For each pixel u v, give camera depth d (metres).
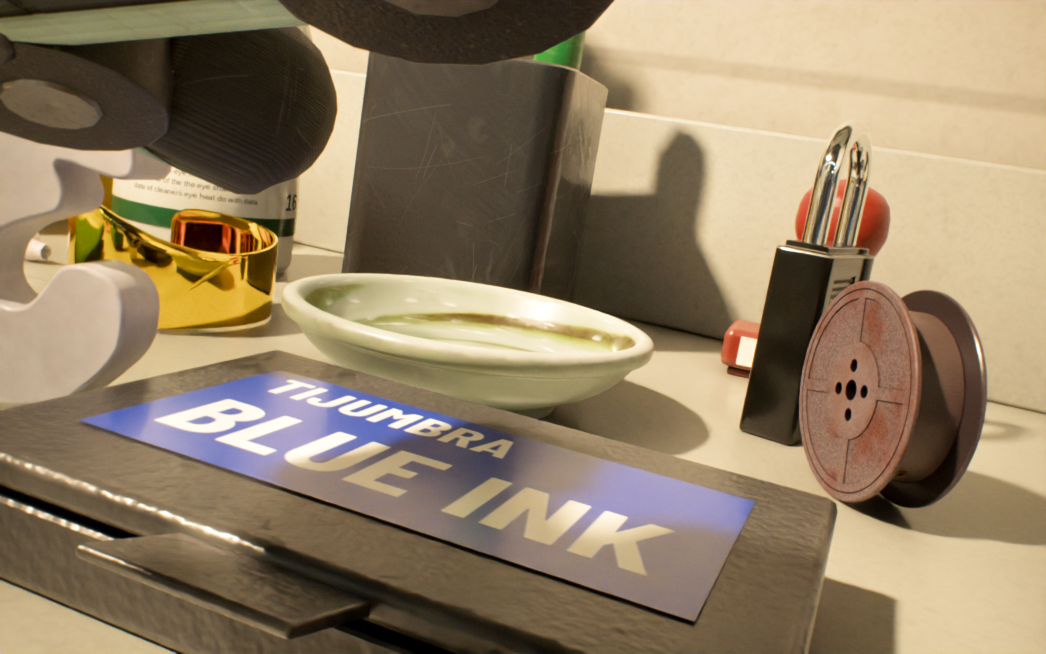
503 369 0.198
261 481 0.122
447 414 0.165
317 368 0.181
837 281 0.251
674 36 0.416
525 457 0.147
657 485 0.145
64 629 0.114
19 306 0.158
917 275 0.367
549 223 0.316
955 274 0.362
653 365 0.327
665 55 0.419
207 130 0.111
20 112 0.102
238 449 0.131
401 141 0.318
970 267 0.359
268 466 0.126
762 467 0.228
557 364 0.202
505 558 0.110
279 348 0.265
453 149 0.313
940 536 0.199
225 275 0.269
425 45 0.063
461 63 0.065
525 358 0.199
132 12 0.060
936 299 0.208
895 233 0.368
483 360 0.197
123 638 0.114
